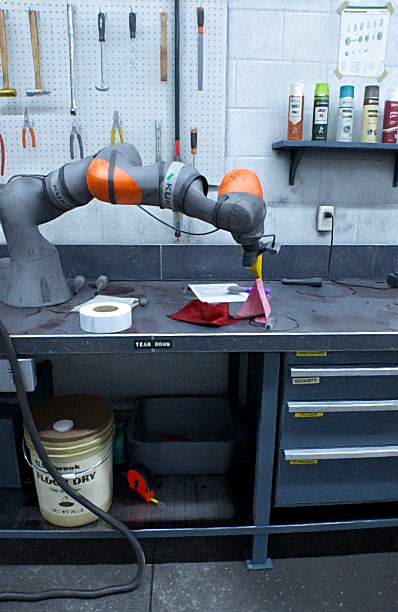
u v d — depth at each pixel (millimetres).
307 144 1825
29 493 1665
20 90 1876
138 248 2086
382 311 1558
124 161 1286
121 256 2093
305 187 2068
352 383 1379
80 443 1414
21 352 1268
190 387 2323
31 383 1292
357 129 2006
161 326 1380
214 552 1628
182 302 1656
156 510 1590
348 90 1851
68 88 1884
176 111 1897
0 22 1747
